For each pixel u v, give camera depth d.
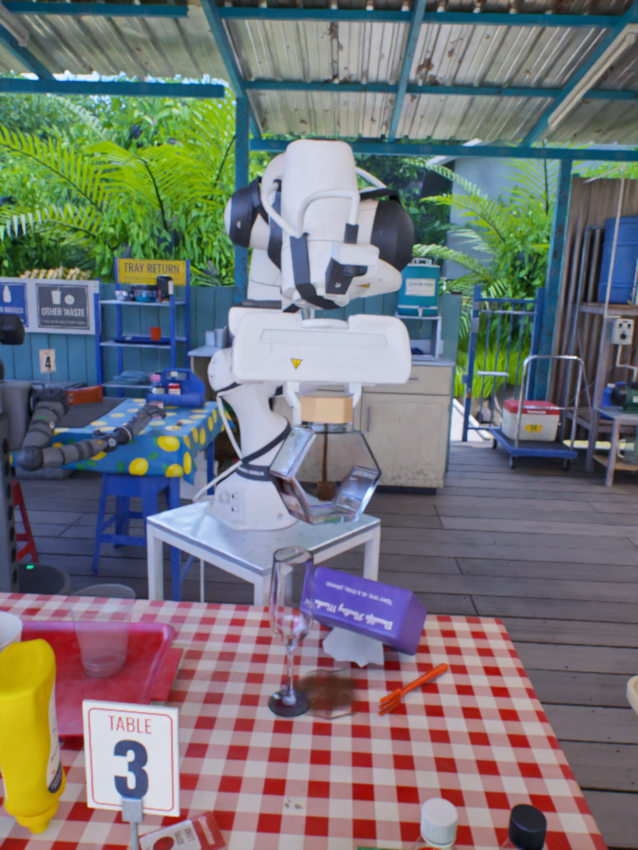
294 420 0.704
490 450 5.296
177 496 2.370
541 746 0.802
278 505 1.384
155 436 2.302
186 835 0.644
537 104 4.520
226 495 1.420
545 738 0.817
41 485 4.015
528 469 4.767
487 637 1.049
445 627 1.075
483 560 3.143
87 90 4.103
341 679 0.921
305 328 0.693
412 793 0.720
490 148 5.010
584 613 2.656
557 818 0.694
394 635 0.902
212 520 1.421
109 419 2.543
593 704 2.071
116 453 2.312
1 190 9.729
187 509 1.483
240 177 4.168
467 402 5.495
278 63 4.108
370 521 1.449
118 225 8.770
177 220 9.723
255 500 1.370
